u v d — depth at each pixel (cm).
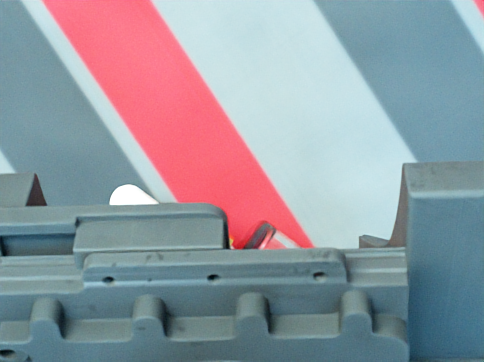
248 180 37.1
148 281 23.2
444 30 35.2
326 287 23.3
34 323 23.2
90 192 37.9
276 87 36.3
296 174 36.9
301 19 35.7
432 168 24.6
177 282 23.2
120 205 24.1
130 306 23.7
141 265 22.9
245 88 36.4
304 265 22.9
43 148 37.8
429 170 24.6
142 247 23.4
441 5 35.1
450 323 26.6
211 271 23.0
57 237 24.4
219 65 36.4
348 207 36.9
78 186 37.9
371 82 35.9
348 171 36.6
